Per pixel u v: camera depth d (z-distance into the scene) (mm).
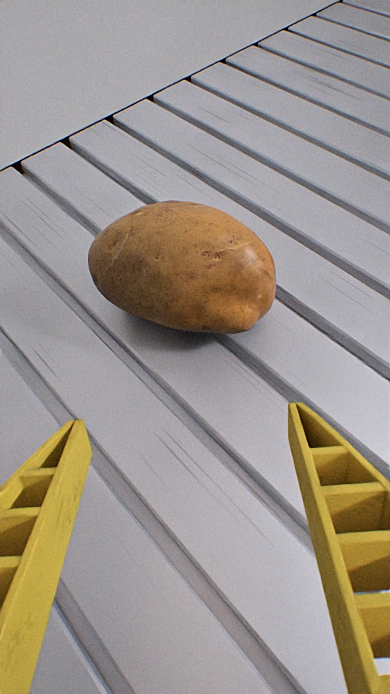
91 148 431
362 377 275
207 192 384
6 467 255
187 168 416
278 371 281
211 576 218
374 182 380
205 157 413
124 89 457
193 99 472
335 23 566
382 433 255
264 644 202
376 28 543
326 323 302
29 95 397
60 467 135
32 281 336
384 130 425
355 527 125
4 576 109
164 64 471
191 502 239
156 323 308
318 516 113
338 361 283
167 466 250
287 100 461
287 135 426
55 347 301
